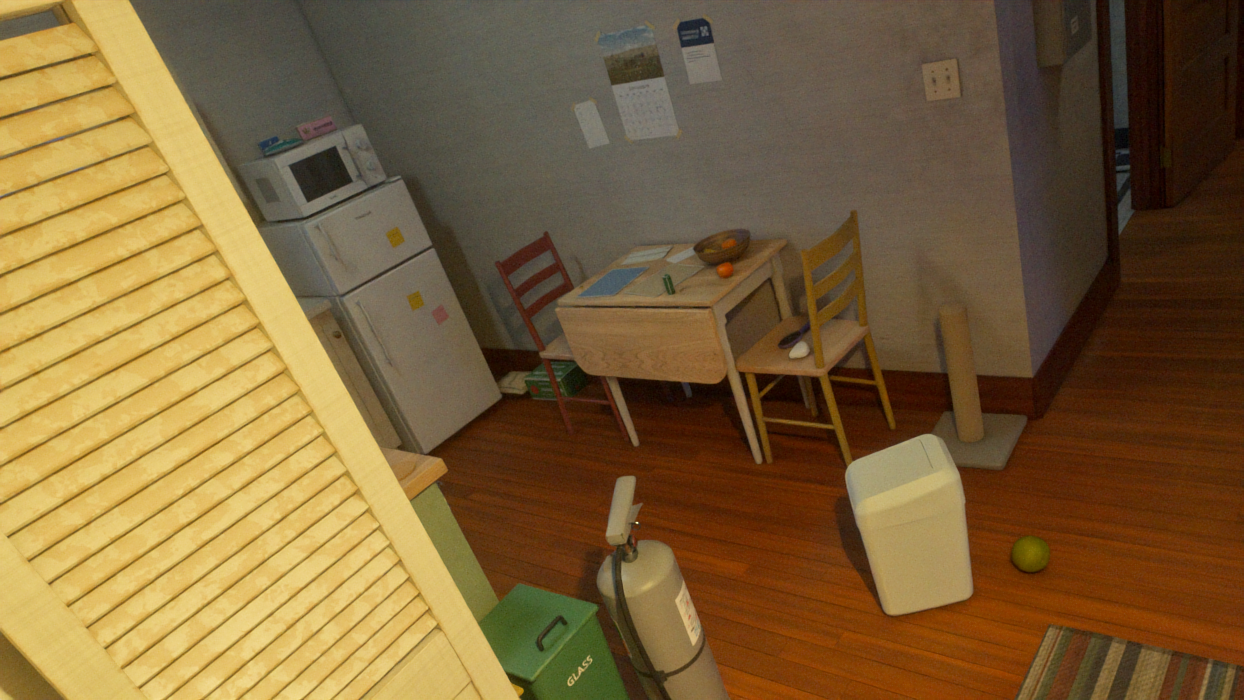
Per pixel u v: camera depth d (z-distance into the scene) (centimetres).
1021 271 289.7
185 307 101.2
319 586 117.2
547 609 220.2
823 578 276.9
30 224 91.6
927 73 269.8
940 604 249.4
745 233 335.4
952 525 234.5
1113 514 264.4
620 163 363.0
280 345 109.1
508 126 388.1
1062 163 311.6
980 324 309.7
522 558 335.6
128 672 99.4
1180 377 314.5
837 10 275.2
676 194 355.3
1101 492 274.3
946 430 322.5
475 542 355.4
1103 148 350.7
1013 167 273.6
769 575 285.7
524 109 376.7
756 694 243.7
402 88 414.1
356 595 120.9
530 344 473.5
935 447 237.4
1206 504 256.9
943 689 227.1
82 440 93.5
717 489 338.1
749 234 328.3
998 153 271.9
